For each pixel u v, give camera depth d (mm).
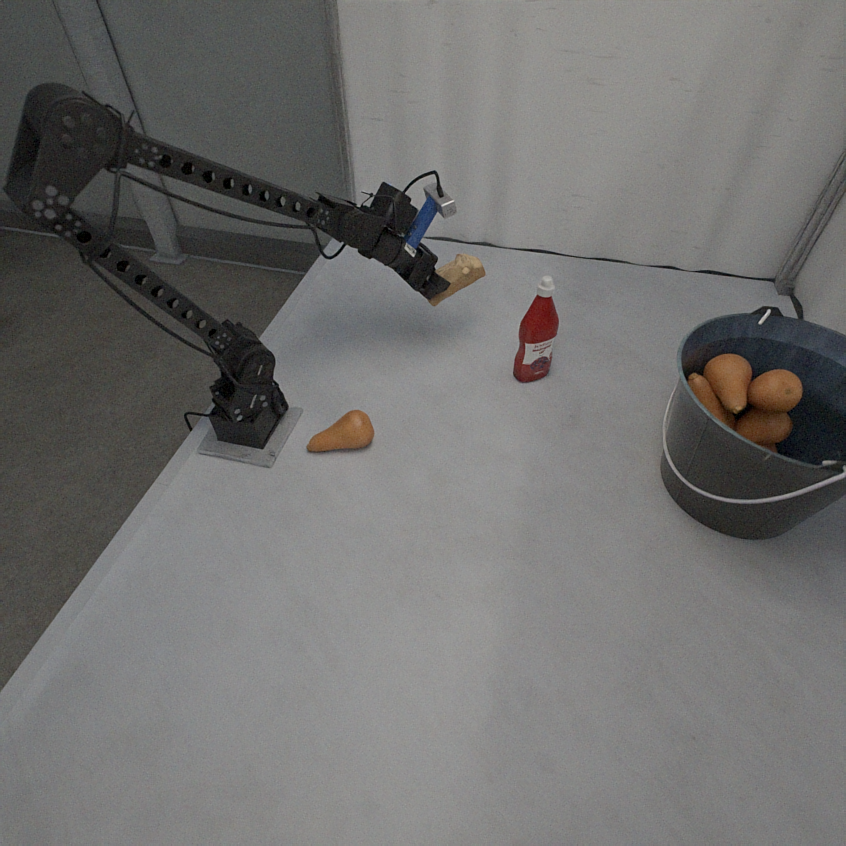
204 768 631
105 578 794
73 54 2307
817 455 874
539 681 699
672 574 802
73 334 2421
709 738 655
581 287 1325
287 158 2398
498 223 1416
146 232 2844
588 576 800
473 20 1114
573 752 644
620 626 748
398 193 881
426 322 1225
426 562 814
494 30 1123
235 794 614
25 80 2451
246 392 849
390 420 1015
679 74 1096
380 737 654
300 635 738
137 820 597
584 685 696
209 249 2817
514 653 723
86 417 2071
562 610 764
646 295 1302
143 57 2240
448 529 854
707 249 1337
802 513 758
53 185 551
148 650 723
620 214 1329
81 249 622
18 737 652
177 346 2366
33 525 1741
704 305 1275
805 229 1222
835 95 1064
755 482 722
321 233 2632
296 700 682
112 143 565
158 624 748
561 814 603
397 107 1273
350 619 754
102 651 722
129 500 1809
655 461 950
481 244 2456
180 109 2361
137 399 2139
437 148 1323
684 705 680
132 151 602
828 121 1097
